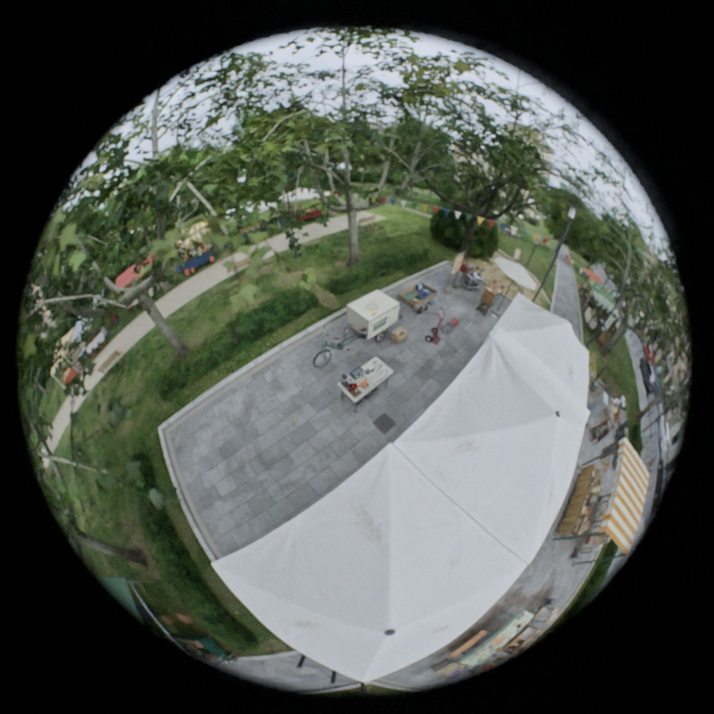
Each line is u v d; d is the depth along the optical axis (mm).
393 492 2067
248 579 1279
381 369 4999
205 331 6715
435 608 885
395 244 10970
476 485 2053
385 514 1850
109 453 3350
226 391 5389
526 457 1910
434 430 2575
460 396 2875
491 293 6685
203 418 4836
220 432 4642
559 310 8451
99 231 904
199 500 3468
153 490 762
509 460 2010
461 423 2514
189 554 2389
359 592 1126
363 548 1569
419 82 792
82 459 389
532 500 1661
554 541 2270
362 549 1562
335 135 1638
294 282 8345
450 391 2994
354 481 2265
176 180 1004
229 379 5497
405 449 2494
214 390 5267
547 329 3316
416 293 7299
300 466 4282
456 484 2142
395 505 1942
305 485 4022
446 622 792
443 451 2358
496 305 7998
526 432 2006
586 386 2879
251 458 4313
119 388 4931
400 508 1922
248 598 1116
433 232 11362
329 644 679
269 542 1720
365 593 1104
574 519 2062
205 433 4579
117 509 2263
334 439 4696
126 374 5337
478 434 2272
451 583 1171
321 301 7580
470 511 1927
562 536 2125
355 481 2263
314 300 7025
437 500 2059
